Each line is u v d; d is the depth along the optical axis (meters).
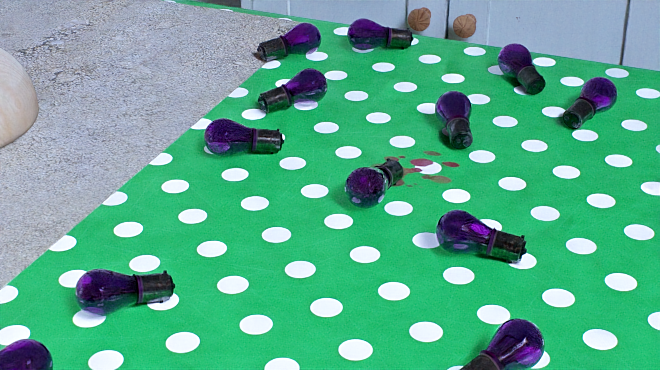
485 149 0.777
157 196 0.725
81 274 0.650
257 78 0.879
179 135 0.795
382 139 0.791
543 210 0.707
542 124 0.809
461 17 1.641
